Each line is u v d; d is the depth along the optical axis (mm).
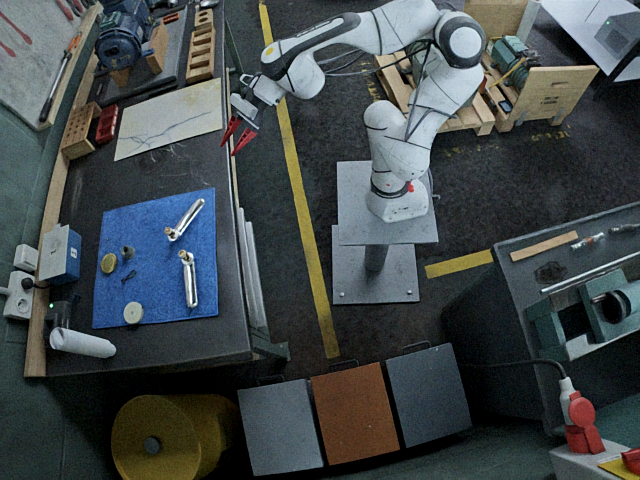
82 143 1149
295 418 1169
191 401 1207
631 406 695
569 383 588
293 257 1879
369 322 1707
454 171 2034
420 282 1771
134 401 1078
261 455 1114
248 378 1628
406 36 667
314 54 2575
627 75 2060
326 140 2191
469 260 1798
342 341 1677
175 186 1090
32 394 801
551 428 752
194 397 1297
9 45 929
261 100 868
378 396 1183
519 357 924
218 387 1615
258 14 2929
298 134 2228
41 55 1060
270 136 2239
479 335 1228
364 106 2295
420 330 1669
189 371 1496
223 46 1401
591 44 2233
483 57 2279
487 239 1839
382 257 1618
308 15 2846
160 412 1060
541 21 2744
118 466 963
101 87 1388
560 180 1962
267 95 847
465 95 740
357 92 2357
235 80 2514
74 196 1120
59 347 666
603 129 2127
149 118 1236
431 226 1153
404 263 1807
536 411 831
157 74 1360
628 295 590
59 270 902
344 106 2306
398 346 1646
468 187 1982
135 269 970
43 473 773
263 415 1179
